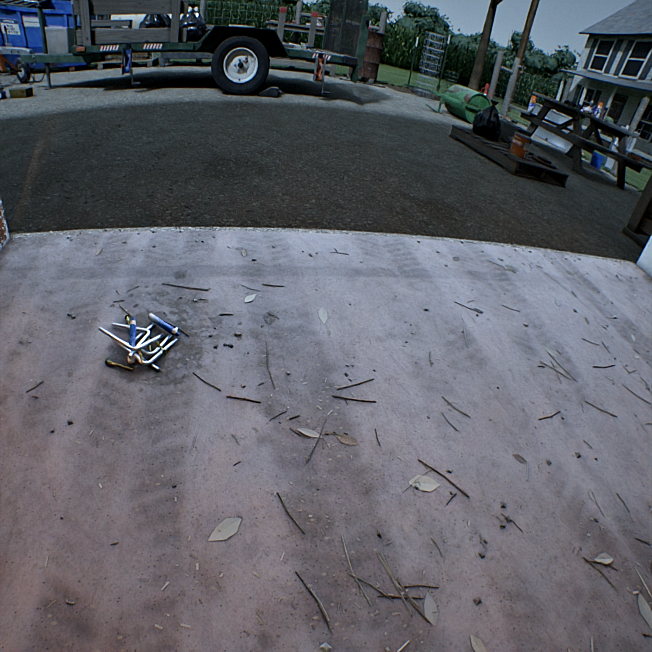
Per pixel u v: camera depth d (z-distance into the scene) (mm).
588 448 815
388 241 1479
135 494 606
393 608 523
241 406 796
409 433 803
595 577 564
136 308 973
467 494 701
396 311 1134
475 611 520
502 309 1242
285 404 818
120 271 1085
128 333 899
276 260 1248
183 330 939
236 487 656
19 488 550
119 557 515
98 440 669
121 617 446
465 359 1015
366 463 734
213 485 651
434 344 1044
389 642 479
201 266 1162
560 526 648
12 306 893
